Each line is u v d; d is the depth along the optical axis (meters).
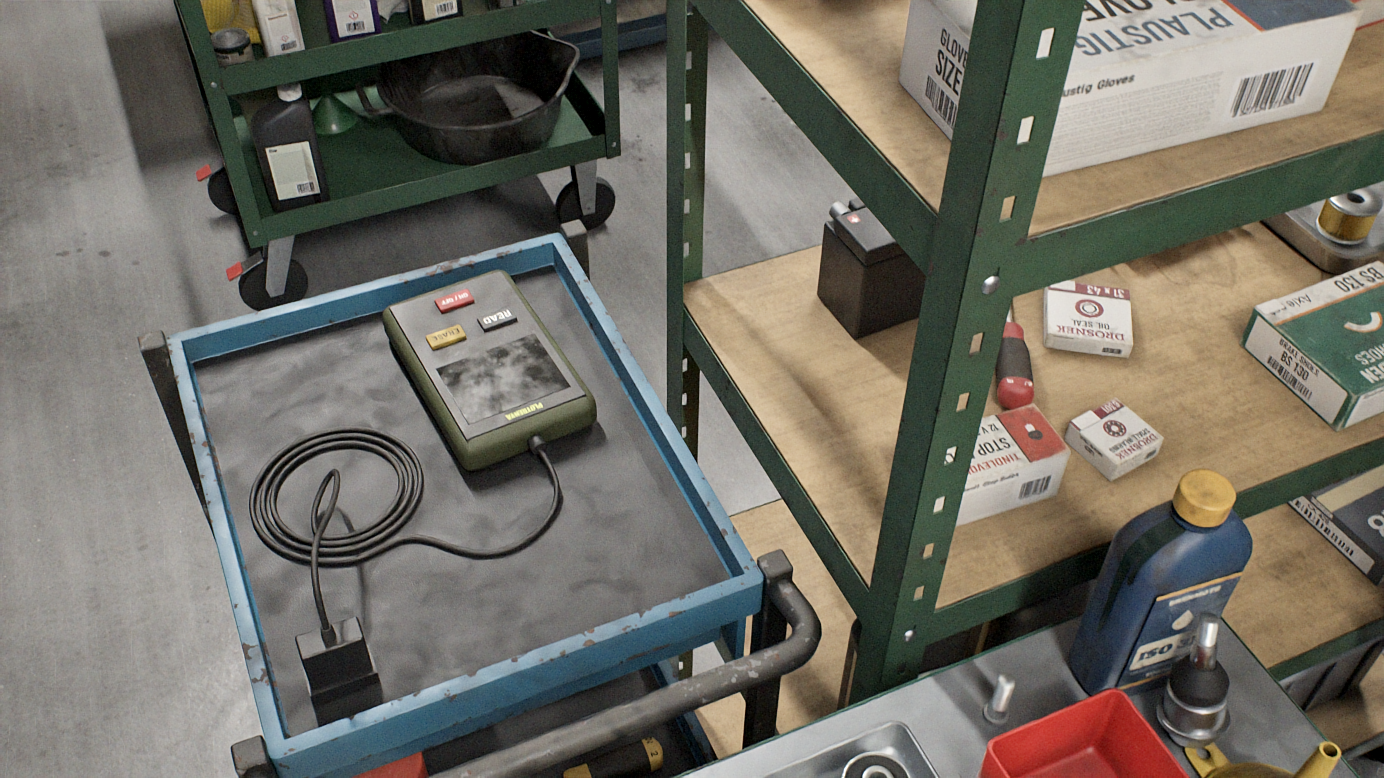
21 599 2.047
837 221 1.156
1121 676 0.915
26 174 2.794
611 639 0.959
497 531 1.054
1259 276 1.271
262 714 0.908
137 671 1.961
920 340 0.809
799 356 1.186
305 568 1.026
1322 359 1.128
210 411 1.140
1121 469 1.083
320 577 1.021
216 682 1.950
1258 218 0.822
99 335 2.457
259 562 1.030
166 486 2.208
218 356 1.187
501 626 0.992
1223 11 0.777
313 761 0.906
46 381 2.373
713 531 1.043
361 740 0.913
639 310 2.525
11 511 2.167
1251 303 1.243
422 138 2.466
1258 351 1.184
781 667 0.932
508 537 1.050
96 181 2.780
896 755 0.909
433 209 2.731
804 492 1.077
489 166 2.433
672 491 1.085
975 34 0.661
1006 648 0.975
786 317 1.221
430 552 1.039
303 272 2.465
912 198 0.771
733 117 2.975
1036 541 1.044
